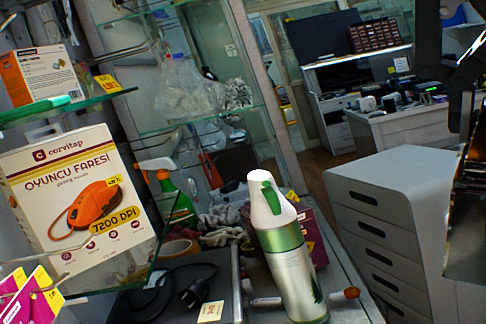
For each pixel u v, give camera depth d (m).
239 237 0.985
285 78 5.408
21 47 0.808
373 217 1.578
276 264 0.609
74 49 1.141
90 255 0.590
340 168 1.749
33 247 0.581
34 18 0.927
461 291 1.473
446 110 3.214
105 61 1.074
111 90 0.740
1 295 0.335
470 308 1.509
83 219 0.585
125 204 0.626
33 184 0.542
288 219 0.589
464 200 0.228
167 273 0.803
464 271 0.277
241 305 0.655
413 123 3.240
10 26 0.795
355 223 1.720
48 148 0.555
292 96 5.475
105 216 0.606
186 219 1.173
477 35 4.162
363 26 5.010
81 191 0.584
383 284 1.709
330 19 5.171
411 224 1.369
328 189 1.813
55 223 0.560
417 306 1.530
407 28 5.939
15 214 0.567
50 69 0.645
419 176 1.441
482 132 0.222
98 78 0.729
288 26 5.194
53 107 0.500
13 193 0.528
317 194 3.950
